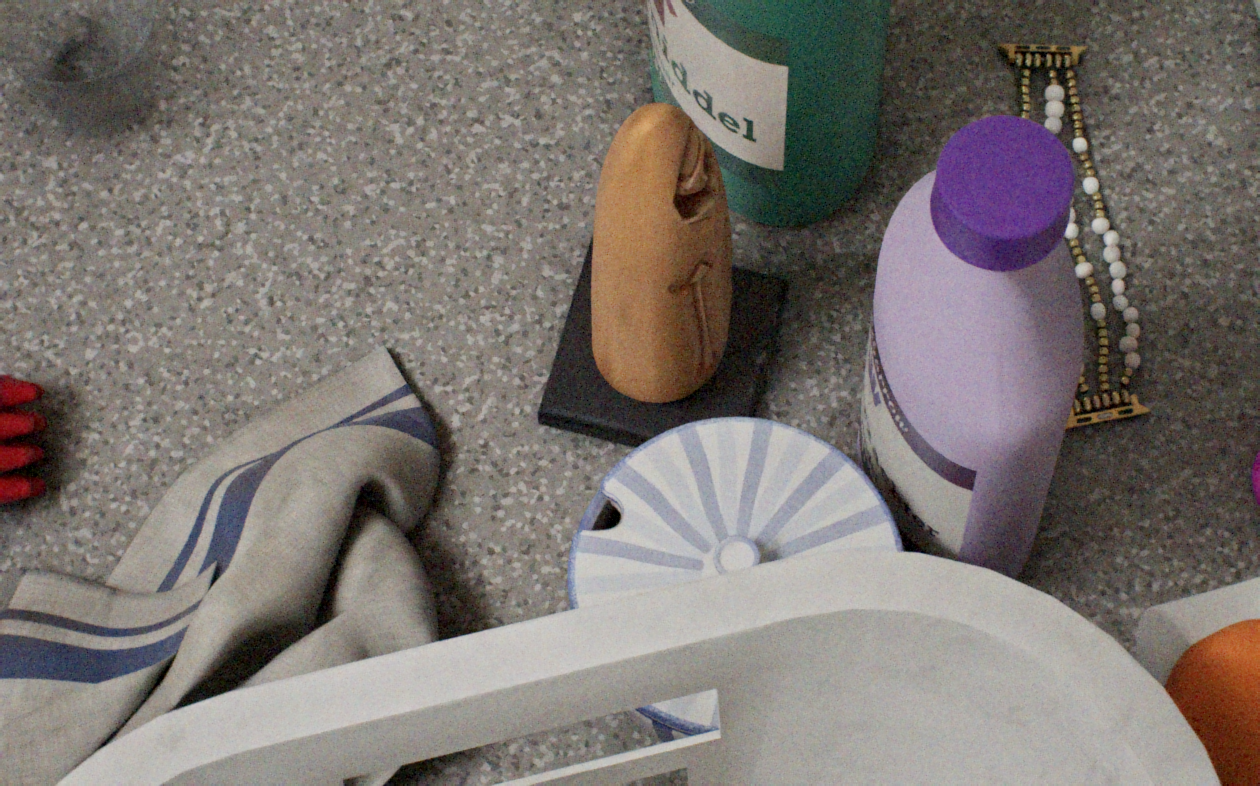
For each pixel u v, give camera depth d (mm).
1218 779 856
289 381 1166
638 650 872
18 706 1086
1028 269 940
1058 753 892
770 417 1157
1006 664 879
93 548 1141
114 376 1168
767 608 876
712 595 877
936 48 1216
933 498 1037
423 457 1138
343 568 1096
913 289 974
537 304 1176
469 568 1136
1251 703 924
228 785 874
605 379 1128
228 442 1154
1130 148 1198
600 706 890
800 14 1032
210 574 1118
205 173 1200
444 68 1216
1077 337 981
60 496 1149
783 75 1071
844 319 1172
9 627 1113
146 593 1131
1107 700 864
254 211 1193
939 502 1036
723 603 876
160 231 1191
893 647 891
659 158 992
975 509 1029
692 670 885
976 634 874
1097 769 880
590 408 1145
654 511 1043
